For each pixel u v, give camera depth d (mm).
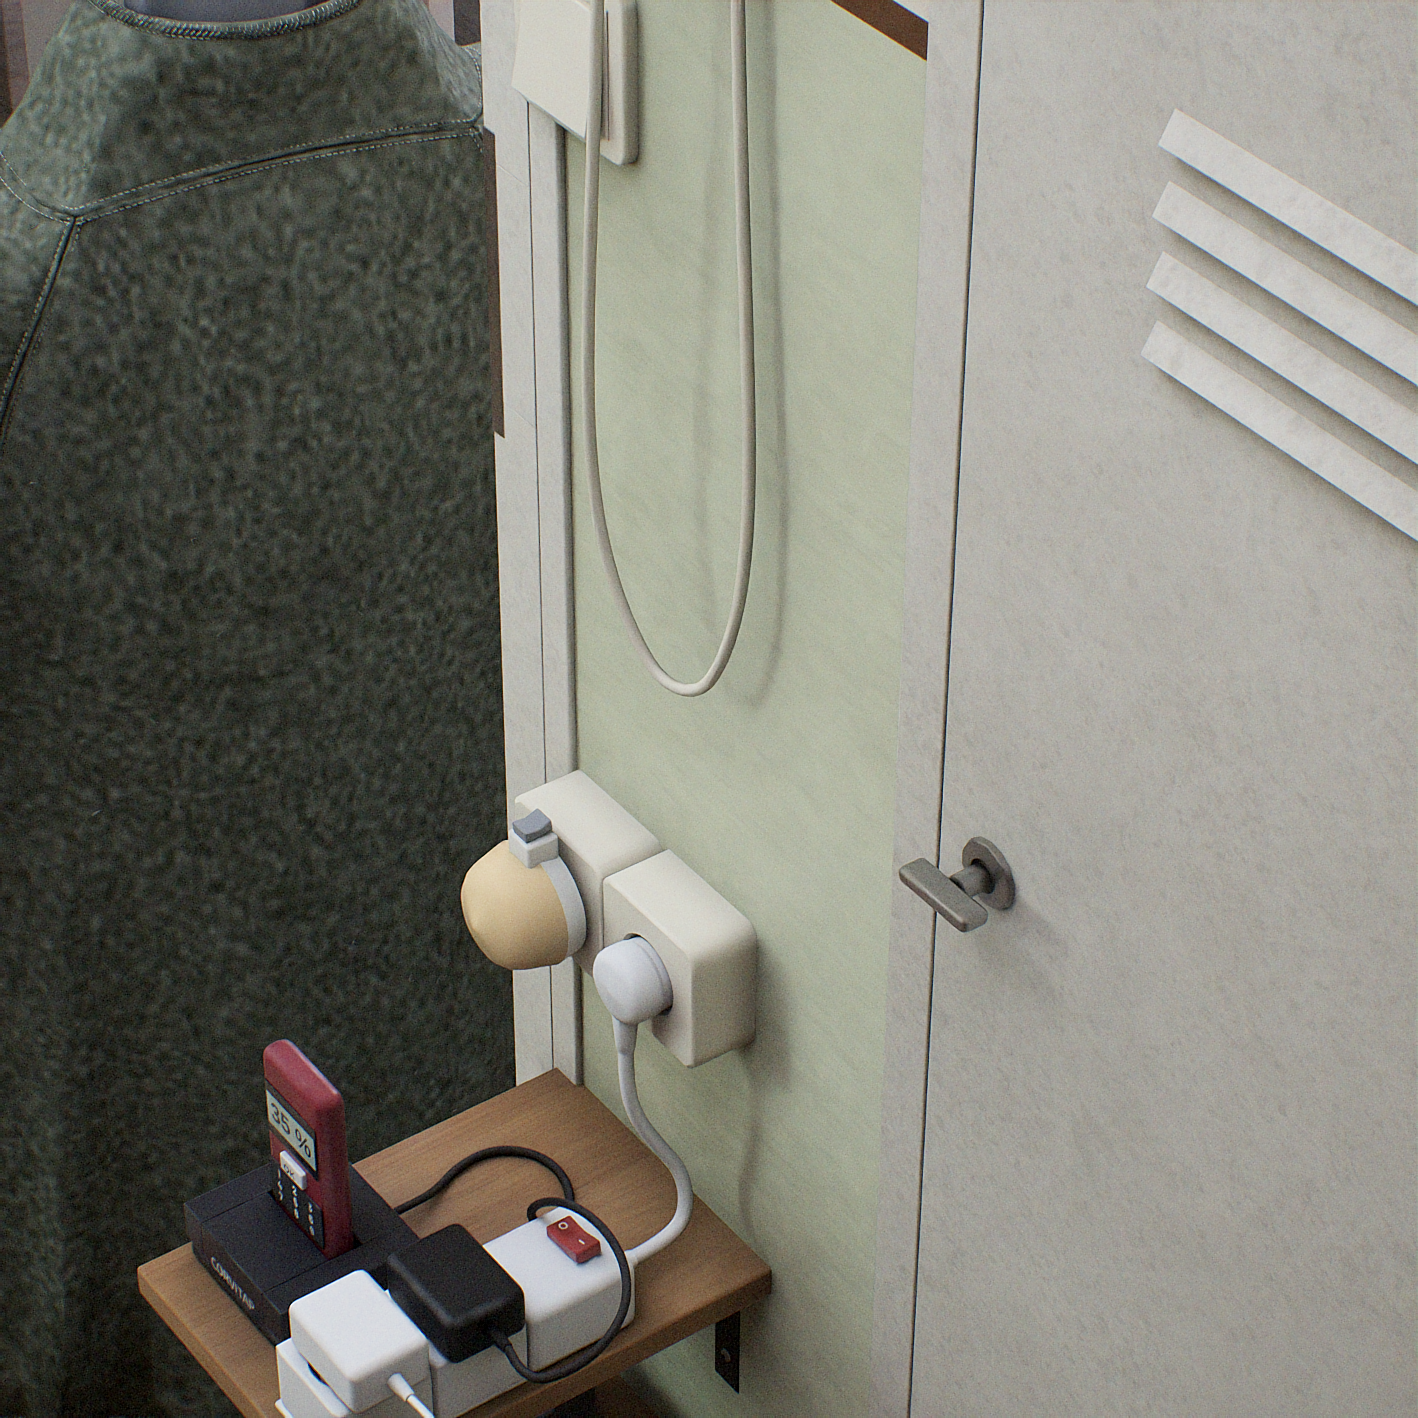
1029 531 1513
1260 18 1294
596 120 1594
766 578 1695
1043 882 1596
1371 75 1260
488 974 2297
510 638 1909
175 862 2163
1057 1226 1687
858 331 1565
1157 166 1367
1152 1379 1668
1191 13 1322
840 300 1568
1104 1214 1651
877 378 1566
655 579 1777
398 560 2116
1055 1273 1703
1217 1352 1618
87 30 1975
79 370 2000
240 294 2011
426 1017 2272
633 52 1624
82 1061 2228
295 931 2202
